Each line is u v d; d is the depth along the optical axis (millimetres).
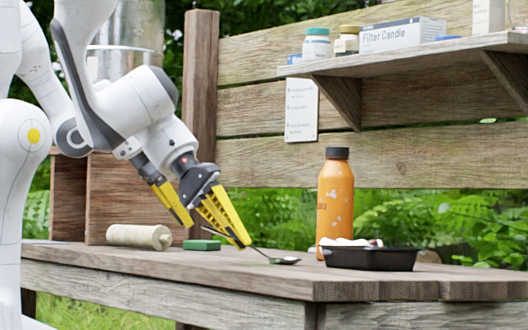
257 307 2102
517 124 2456
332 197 2620
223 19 20629
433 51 2428
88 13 2207
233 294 2176
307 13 15465
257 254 2894
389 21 2638
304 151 3147
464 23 2609
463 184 2596
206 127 3553
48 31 24080
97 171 3096
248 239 2351
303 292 1956
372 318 2001
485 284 2079
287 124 3211
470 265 7875
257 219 10685
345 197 2623
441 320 2061
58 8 2223
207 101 3554
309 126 3118
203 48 3547
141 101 2318
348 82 2913
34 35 2844
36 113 1968
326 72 2821
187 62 3572
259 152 3346
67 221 3330
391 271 2271
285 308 2023
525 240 7120
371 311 2000
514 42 2249
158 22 3224
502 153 2493
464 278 2113
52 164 3322
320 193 2637
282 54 3257
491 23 2379
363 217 10422
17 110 1952
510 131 2474
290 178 3202
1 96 2076
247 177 3399
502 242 10677
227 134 3507
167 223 3181
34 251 3040
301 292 1961
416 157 2740
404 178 2776
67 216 3330
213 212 2378
